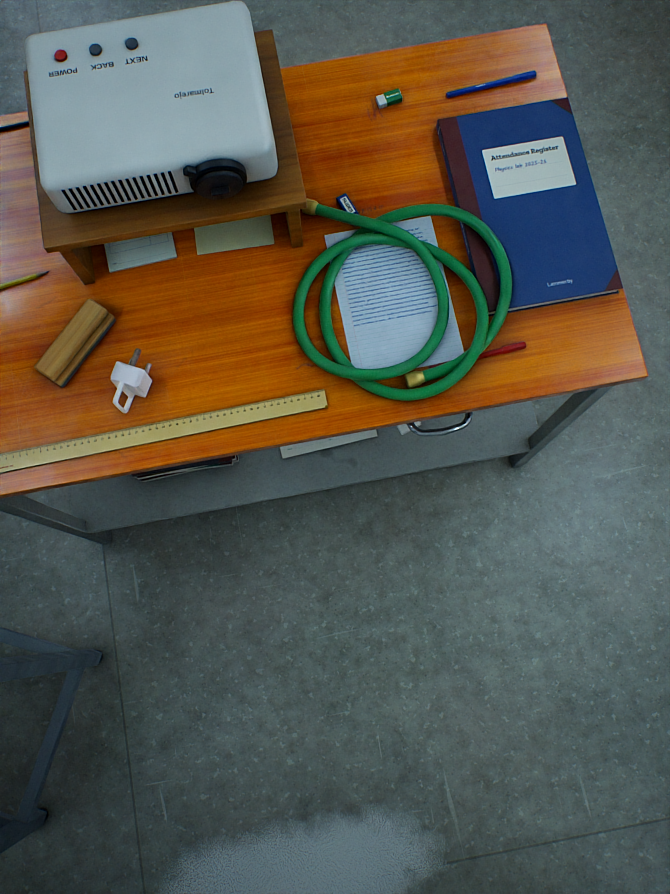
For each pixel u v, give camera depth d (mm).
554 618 1854
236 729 1810
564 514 1907
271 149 1023
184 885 1740
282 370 1201
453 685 1825
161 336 1215
